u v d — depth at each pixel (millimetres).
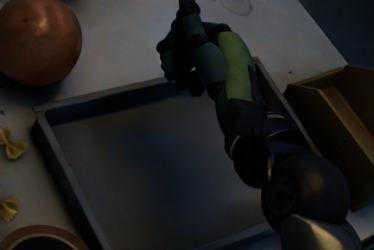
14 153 830
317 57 1093
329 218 644
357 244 637
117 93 882
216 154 927
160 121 927
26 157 840
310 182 642
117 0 1022
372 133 1031
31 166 836
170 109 942
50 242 750
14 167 828
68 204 823
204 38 738
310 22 1131
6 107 868
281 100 962
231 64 727
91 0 1006
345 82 1045
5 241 723
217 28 752
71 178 797
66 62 841
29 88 894
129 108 920
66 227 809
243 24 1079
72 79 922
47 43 817
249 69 735
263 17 1101
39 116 827
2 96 874
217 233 864
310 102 958
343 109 1044
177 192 877
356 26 2420
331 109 933
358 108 1039
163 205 861
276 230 665
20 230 735
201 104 964
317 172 647
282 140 690
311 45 1103
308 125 971
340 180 654
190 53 742
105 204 837
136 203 851
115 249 810
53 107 840
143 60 978
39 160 844
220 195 895
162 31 1018
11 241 726
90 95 866
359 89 1029
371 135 1032
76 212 810
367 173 915
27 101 882
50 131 821
